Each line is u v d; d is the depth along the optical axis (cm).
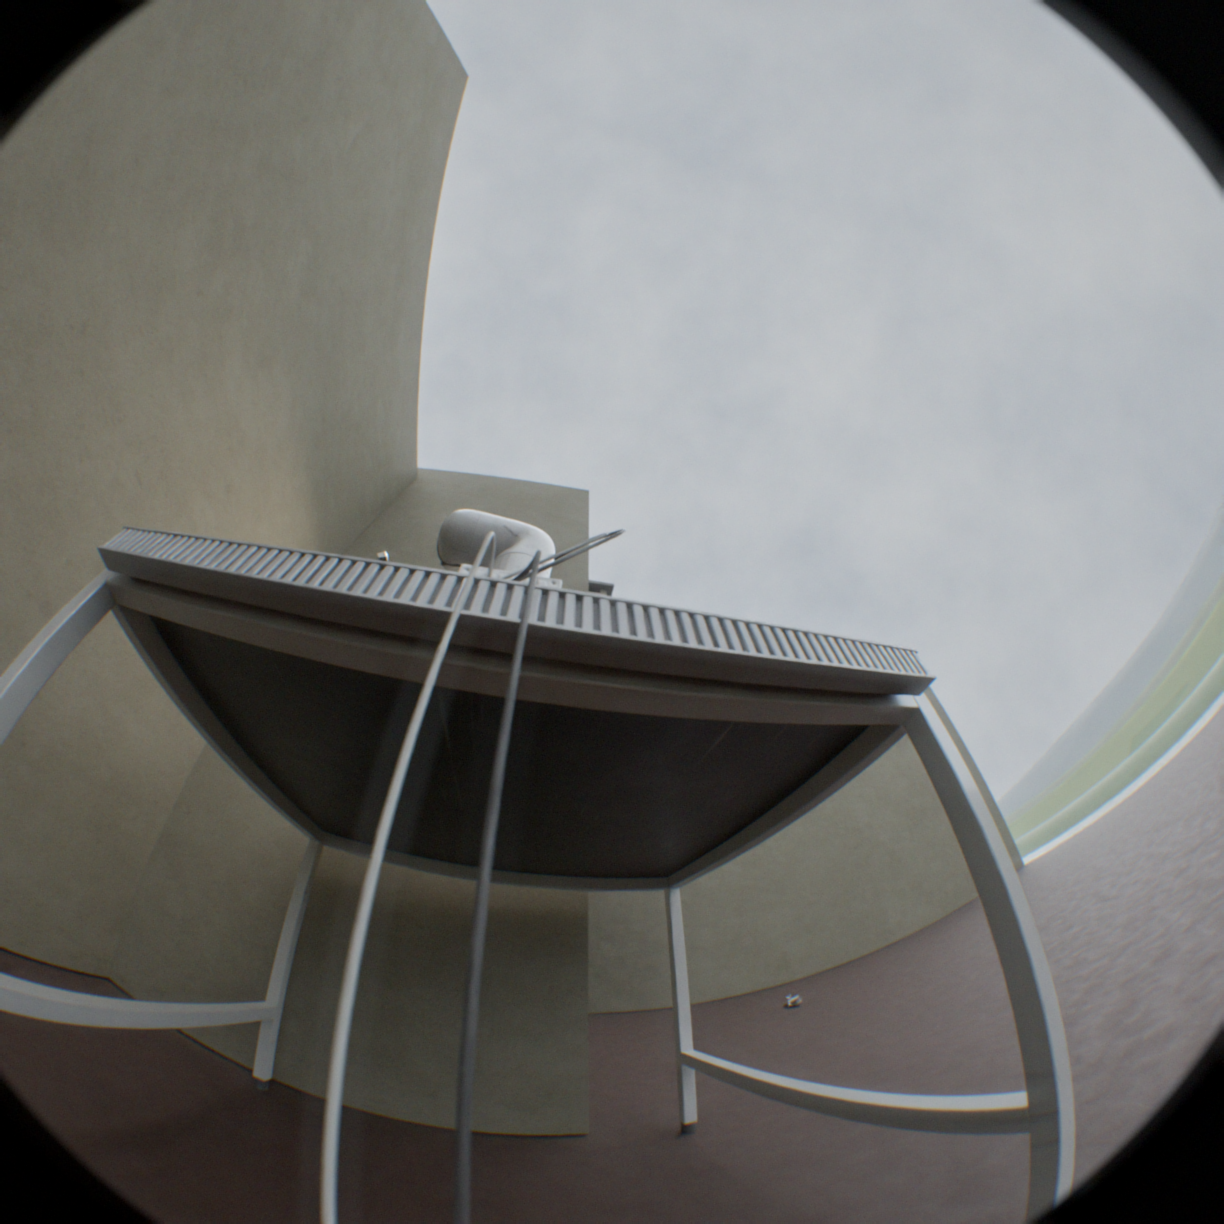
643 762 41.1
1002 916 14.4
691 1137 29.9
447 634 16.9
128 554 19.0
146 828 50.4
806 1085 22.0
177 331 44.8
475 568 21.3
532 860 71.0
